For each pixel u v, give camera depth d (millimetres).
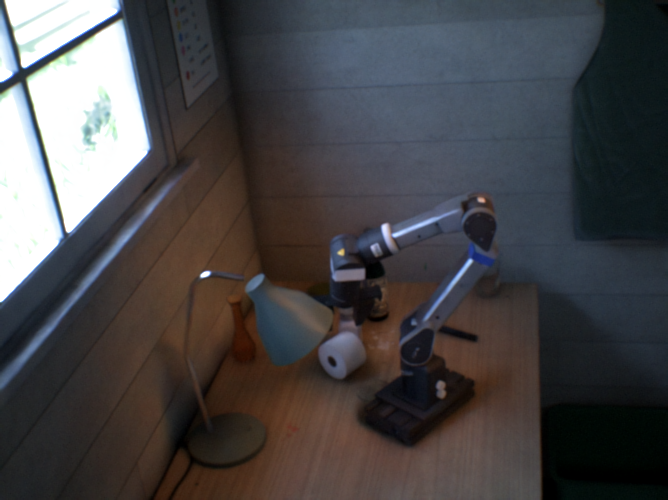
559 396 2358
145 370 1642
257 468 1670
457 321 2044
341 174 2182
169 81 1758
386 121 2094
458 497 1547
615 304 2198
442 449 1661
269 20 2037
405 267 2269
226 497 1610
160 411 1707
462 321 2041
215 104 2015
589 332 2250
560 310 2237
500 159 2082
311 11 2007
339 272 1597
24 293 1266
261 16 2036
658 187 1949
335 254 1608
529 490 1543
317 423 1770
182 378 1816
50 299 1325
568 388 2341
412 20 1971
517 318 2028
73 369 1384
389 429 1703
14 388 1168
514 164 2080
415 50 2001
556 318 2250
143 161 1658
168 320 1747
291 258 2325
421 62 2011
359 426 1747
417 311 1702
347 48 2031
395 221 2213
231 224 2118
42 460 1295
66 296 1342
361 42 2017
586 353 2280
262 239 2315
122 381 1549
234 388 1906
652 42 1809
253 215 2287
